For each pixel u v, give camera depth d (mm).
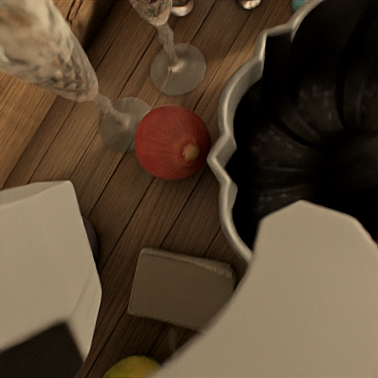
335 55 226
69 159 290
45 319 76
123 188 278
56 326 81
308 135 251
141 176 277
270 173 253
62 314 82
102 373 257
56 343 81
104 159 284
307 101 257
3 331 64
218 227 260
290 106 251
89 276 104
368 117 248
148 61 292
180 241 263
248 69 177
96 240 267
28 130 288
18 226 65
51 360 80
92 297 106
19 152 292
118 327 260
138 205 274
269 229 50
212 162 170
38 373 76
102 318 263
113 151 284
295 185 242
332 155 213
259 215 244
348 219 61
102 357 259
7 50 119
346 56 231
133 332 258
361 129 237
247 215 235
